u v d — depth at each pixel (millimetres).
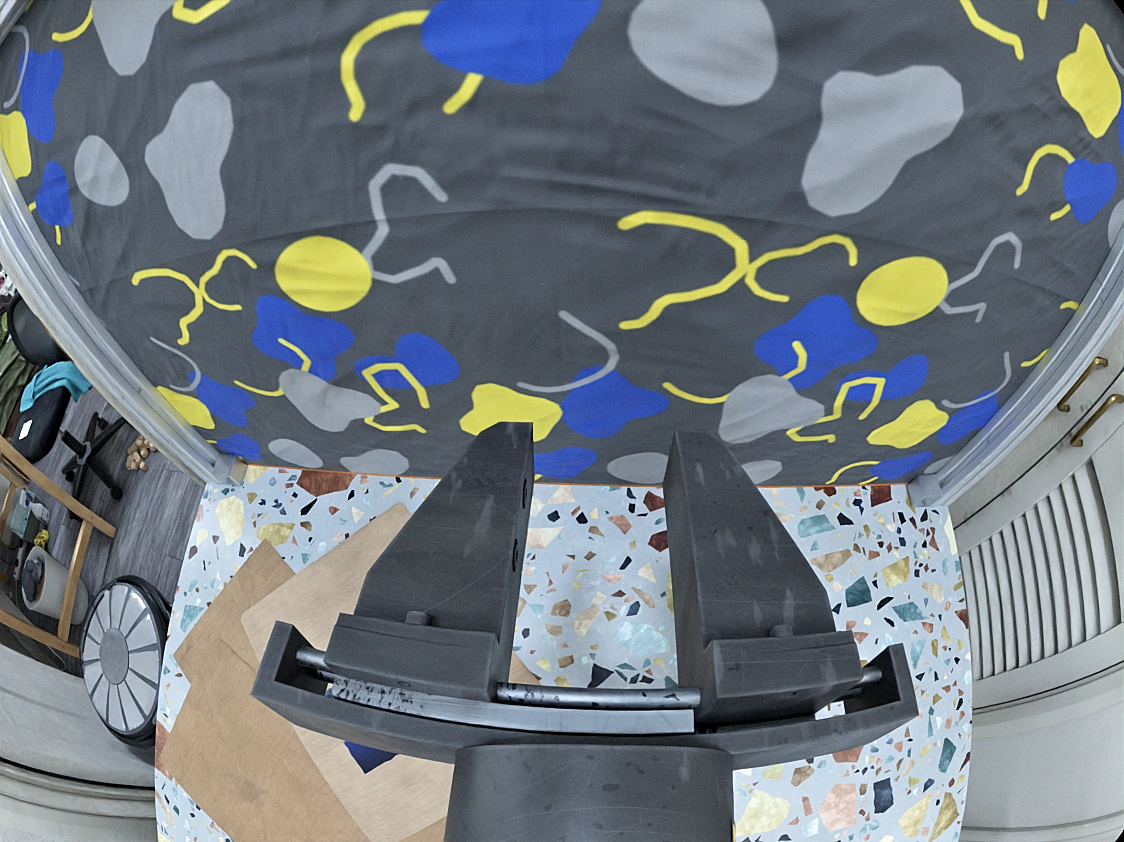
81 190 166
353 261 242
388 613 99
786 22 120
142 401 339
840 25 114
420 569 108
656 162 187
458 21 135
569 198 207
